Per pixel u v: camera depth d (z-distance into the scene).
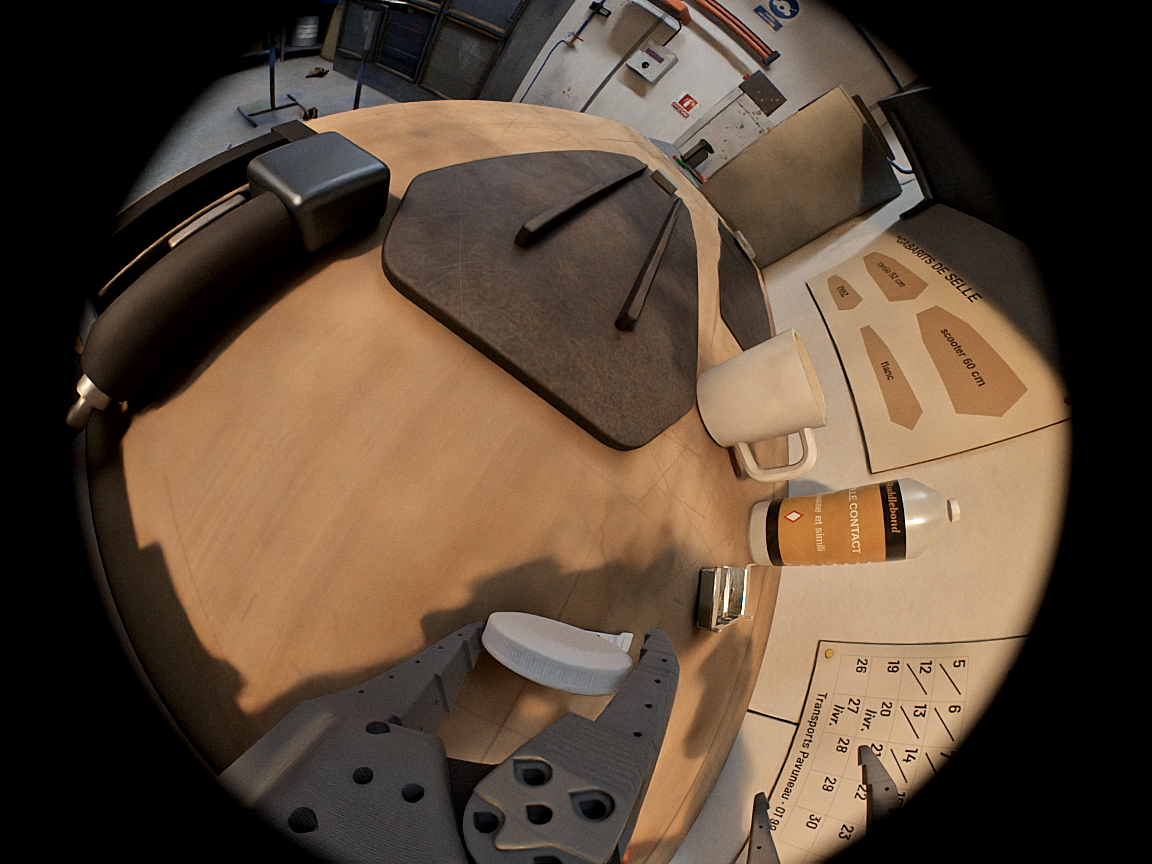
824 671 0.152
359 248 0.102
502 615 0.085
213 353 0.058
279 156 0.051
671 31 0.625
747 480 0.249
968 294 0.152
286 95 0.594
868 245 0.392
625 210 0.240
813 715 0.128
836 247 0.496
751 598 0.212
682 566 0.167
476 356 0.126
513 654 0.064
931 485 0.160
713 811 0.108
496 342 0.120
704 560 0.182
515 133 0.205
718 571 0.159
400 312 0.110
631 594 0.140
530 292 0.139
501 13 0.578
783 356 0.158
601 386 0.149
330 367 0.088
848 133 0.300
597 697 0.110
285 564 0.063
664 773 0.112
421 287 0.106
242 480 0.060
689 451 0.200
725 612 0.179
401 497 0.094
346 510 0.081
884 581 0.160
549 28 0.738
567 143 0.259
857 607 0.169
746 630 0.198
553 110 0.289
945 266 0.194
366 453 0.091
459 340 0.123
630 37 0.730
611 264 0.189
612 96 1.117
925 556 0.135
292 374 0.079
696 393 0.224
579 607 0.121
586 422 0.140
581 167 0.224
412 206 0.111
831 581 0.210
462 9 0.537
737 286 0.438
